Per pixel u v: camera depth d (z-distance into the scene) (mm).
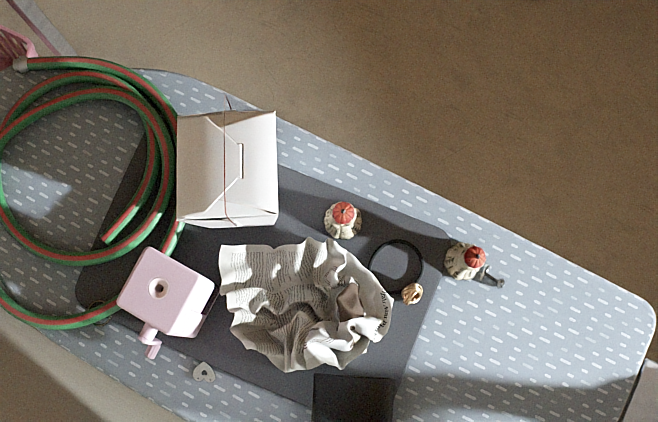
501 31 1747
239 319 699
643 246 1624
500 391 726
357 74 1722
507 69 1724
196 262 754
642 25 1753
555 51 1735
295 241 758
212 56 1736
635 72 1723
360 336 721
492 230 764
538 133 1687
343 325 696
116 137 790
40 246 747
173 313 631
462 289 750
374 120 1696
